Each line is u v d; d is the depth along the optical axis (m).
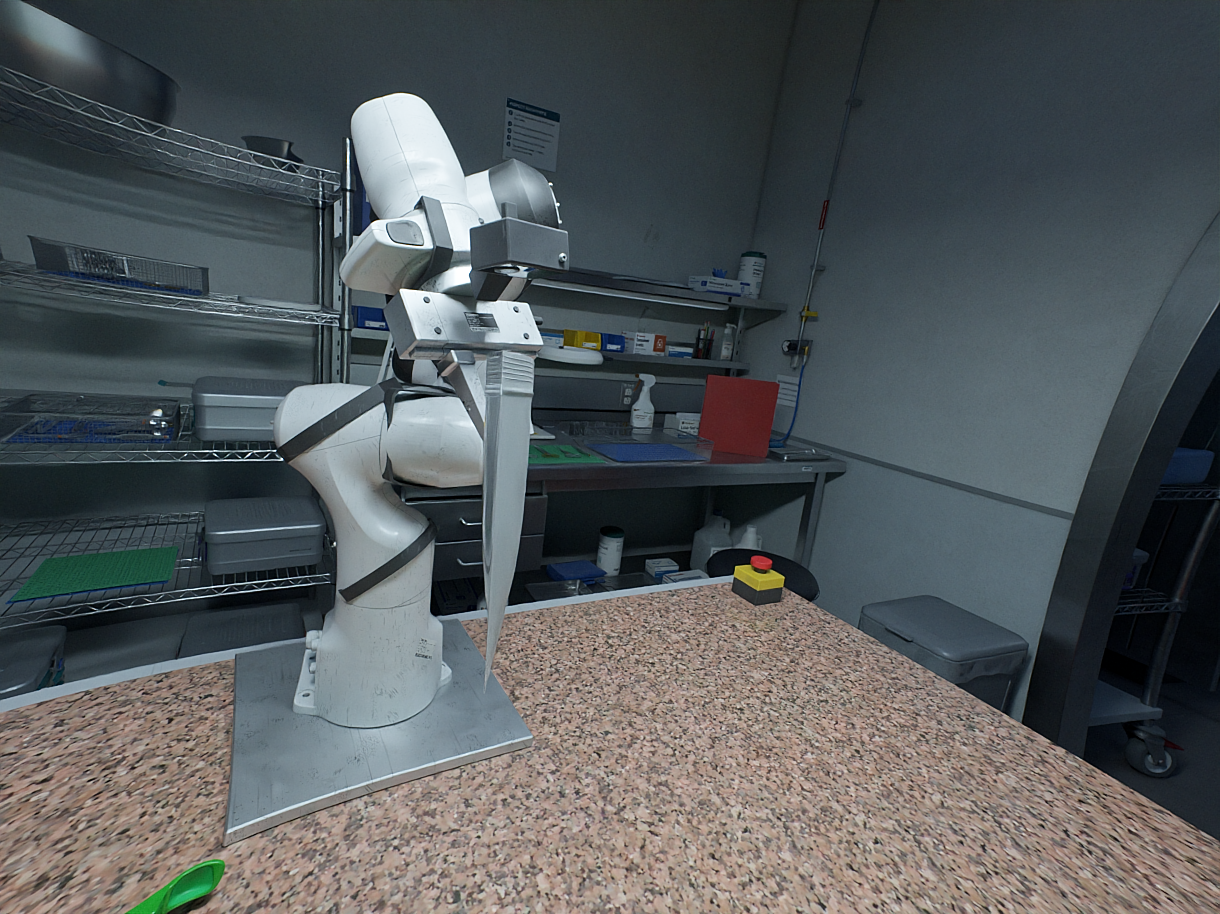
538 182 0.636
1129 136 1.876
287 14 1.993
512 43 2.294
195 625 1.881
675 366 2.970
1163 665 2.343
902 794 0.772
